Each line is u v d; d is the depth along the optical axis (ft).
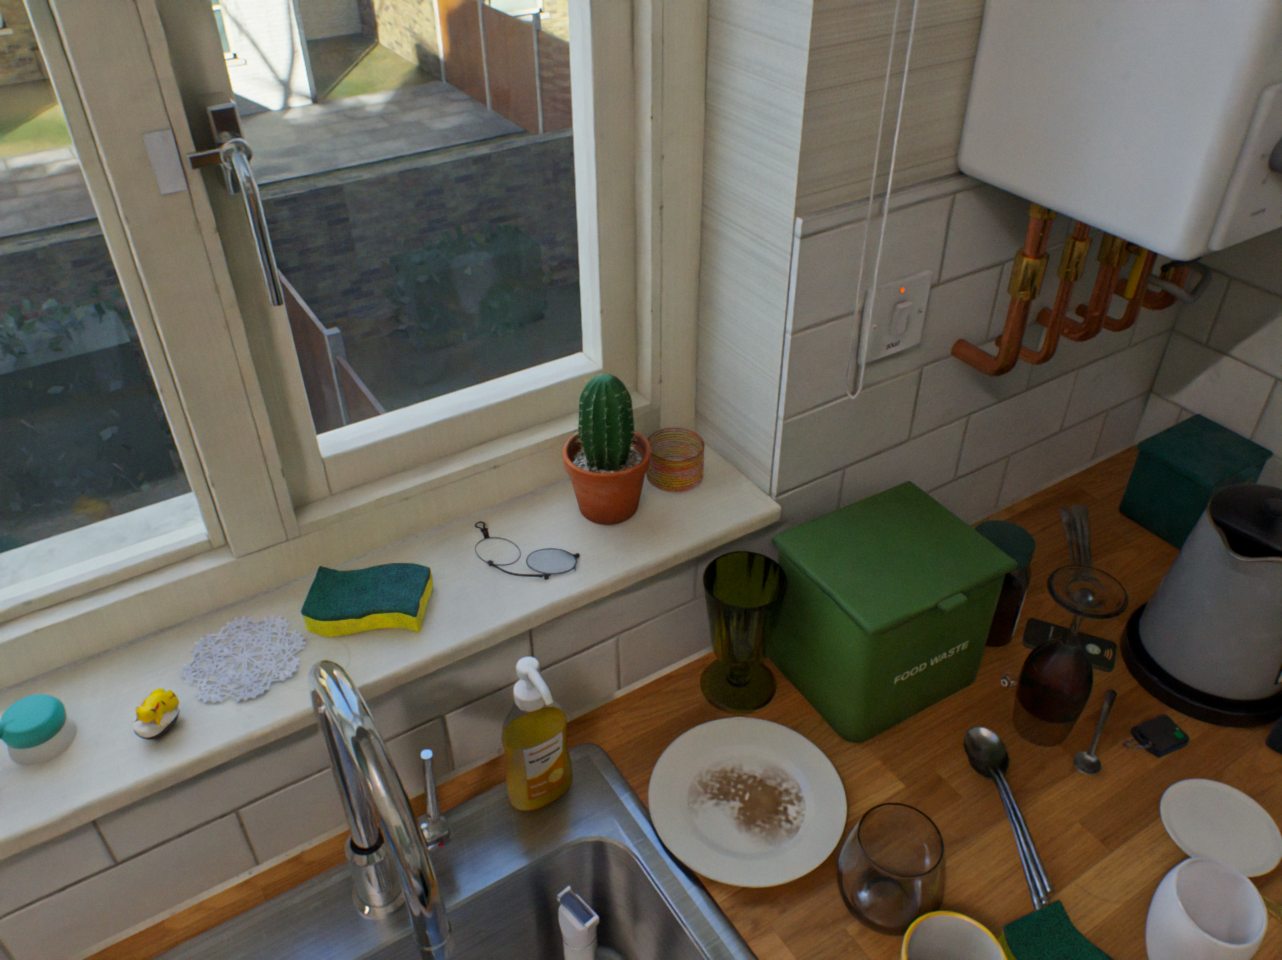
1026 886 3.101
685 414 3.870
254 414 2.907
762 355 3.391
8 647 2.866
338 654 3.026
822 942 2.963
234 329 2.747
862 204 3.097
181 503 3.658
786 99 2.871
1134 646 3.817
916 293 3.412
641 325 3.606
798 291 3.146
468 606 3.185
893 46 2.740
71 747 2.759
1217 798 3.322
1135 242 2.801
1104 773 3.427
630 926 3.380
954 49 3.018
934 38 2.953
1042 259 3.290
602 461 3.380
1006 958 2.613
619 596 3.438
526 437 3.565
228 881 3.113
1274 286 4.133
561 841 3.223
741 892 3.090
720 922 3.000
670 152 3.218
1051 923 2.917
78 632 2.960
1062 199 2.937
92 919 2.902
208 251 2.605
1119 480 4.719
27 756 2.702
